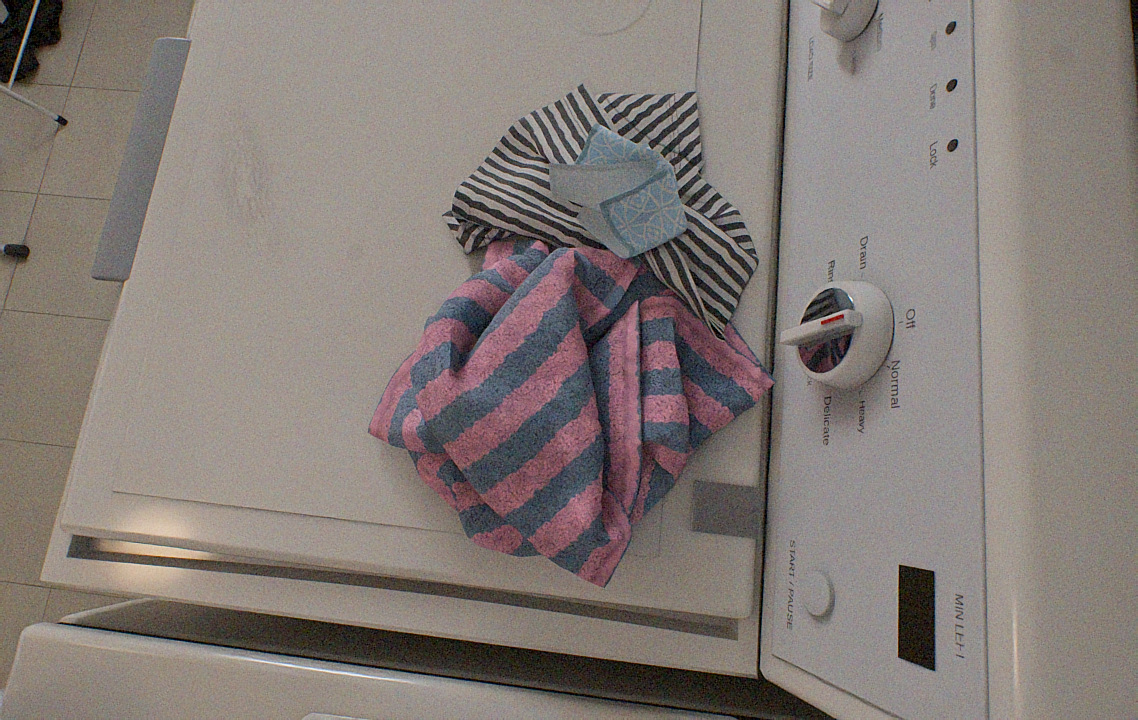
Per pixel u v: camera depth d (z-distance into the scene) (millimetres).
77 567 457
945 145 334
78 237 1536
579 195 440
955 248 317
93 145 1588
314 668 436
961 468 293
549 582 426
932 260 330
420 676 437
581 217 455
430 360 391
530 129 485
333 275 480
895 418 337
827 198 427
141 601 551
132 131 519
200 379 468
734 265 454
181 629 484
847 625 345
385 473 446
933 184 338
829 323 355
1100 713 249
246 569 456
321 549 438
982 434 287
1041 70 309
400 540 437
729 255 451
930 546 302
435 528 436
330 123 508
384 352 465
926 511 307
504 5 523
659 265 435
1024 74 309
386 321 470
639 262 443
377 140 503
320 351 468
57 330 1487
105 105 1611
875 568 333
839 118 428
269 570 457
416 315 470
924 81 356
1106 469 268
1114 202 293
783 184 488
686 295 433
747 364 439
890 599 320
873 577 333
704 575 421
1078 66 308
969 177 315
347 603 441
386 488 444
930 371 319
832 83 443
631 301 446
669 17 512
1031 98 306
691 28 509
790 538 406
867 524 343
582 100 488
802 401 417
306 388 462
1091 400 274
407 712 424
